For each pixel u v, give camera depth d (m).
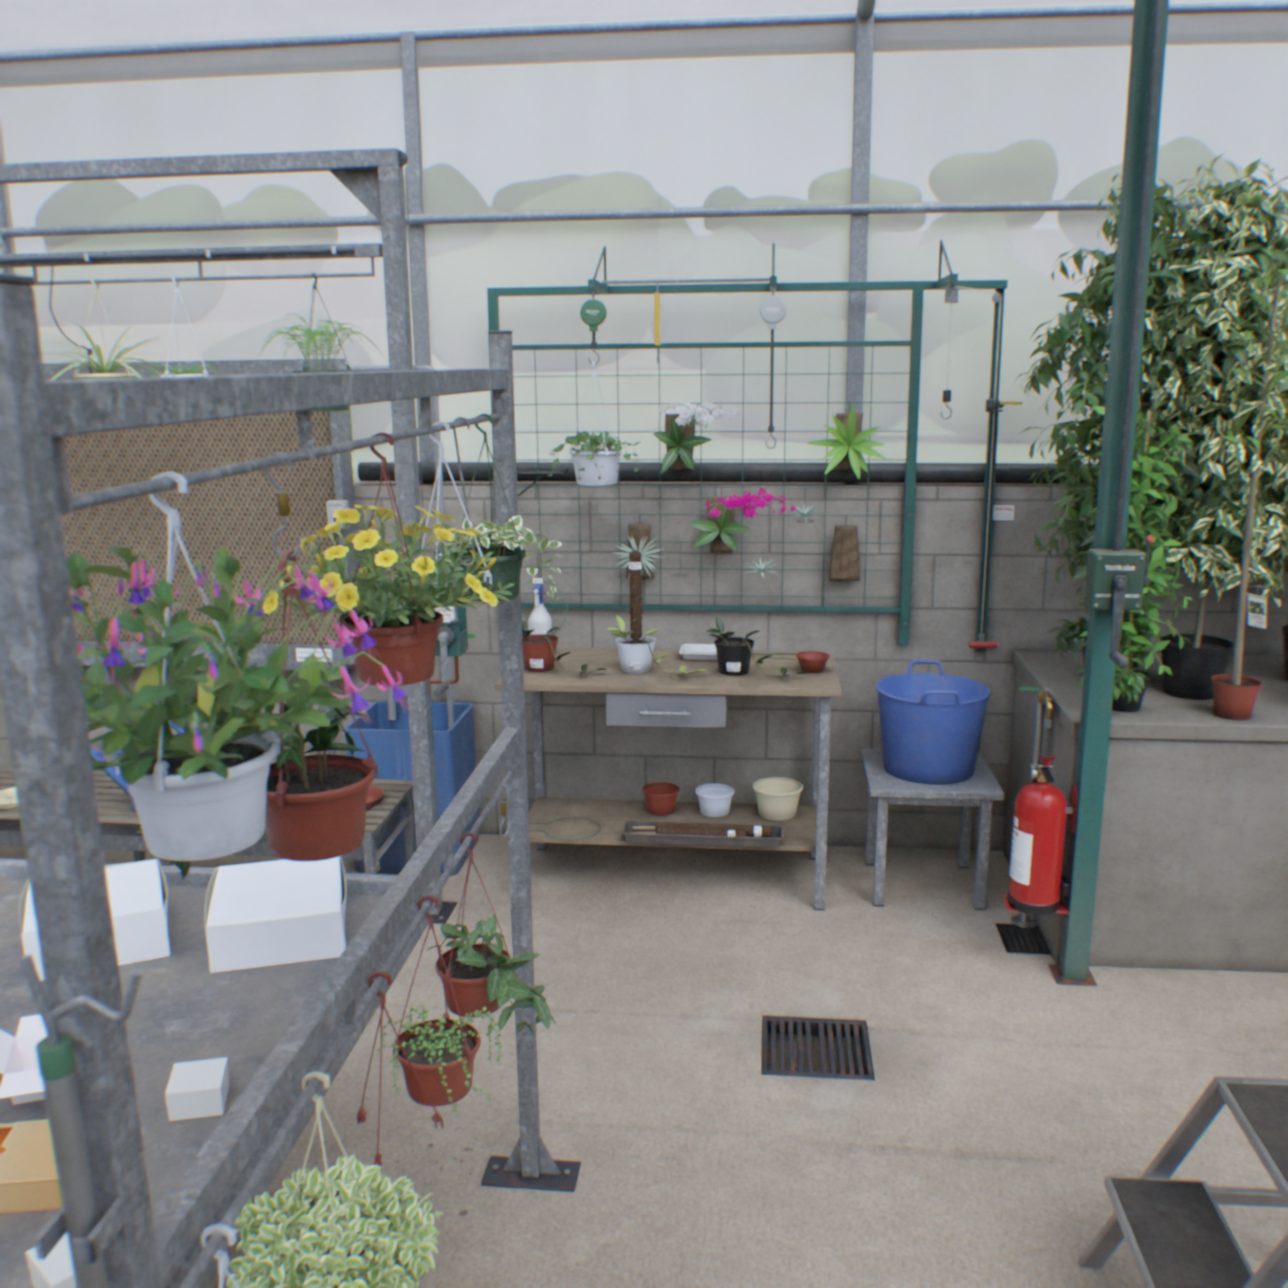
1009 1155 2.773
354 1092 3.044
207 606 1.010
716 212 4.117
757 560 4.344
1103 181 4.006
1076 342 3.538
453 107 4.177
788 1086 3.054
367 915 2.463
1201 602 3.647
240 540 4.440
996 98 3.981
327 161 3.465
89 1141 0.917
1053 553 4.222
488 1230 2.550
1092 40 3.907
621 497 4.343
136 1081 1.889
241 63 4.217
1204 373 3.334
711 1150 2.807
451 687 4.486
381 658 1.611
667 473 4.296
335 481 4.316
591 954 3.753
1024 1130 2.863
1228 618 4.209
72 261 3.633
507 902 4.122
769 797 4.227
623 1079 3.092
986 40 3.942
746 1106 2.973
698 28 4.028
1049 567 4.236
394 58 4.158
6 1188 1.578
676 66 4.066
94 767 0.968
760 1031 3.309
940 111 4.010
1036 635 4.298
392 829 4.321
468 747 4.478
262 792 1.092
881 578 4.310
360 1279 1.355
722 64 4.049
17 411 0.784
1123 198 3.057
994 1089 3.028
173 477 1.022
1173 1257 2.137
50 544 0.824
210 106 4.265
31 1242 1.535
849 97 4.030
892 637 4.357
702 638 4.436
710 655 4.192
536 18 4.037
